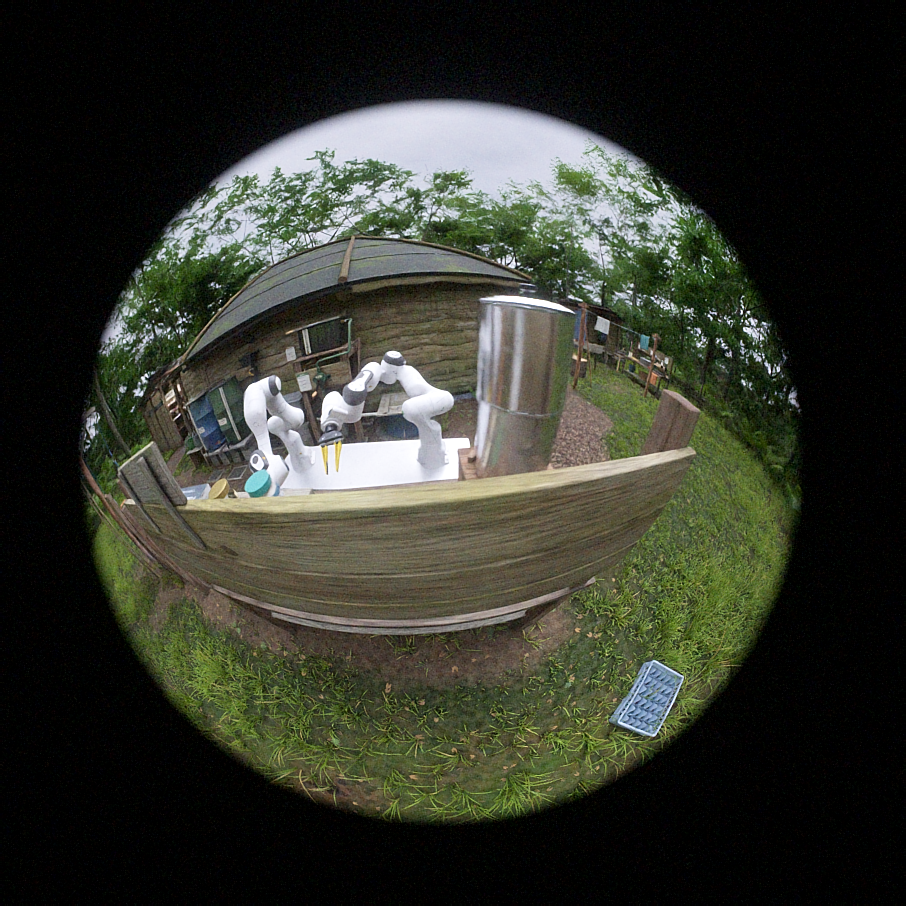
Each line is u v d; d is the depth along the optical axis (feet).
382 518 0.615
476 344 10.499
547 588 1.326
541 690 2.308
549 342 1.142
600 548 1.055
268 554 0.727
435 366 10.309
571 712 1.639
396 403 8.710
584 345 16.985
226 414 6.519
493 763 0.980
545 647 3.102
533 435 1.565
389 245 8.122
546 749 1.011
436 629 2.964
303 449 4.113
